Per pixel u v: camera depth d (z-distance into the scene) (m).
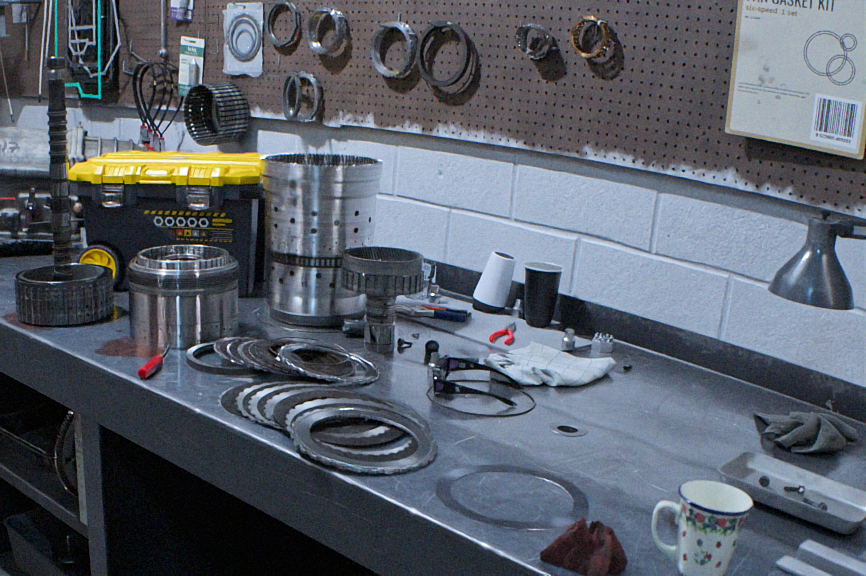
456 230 2.572
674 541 1.382
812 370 1.932
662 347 2.202
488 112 2.331
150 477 2.330
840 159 1.717
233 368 1.951
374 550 1.537
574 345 2.188
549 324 2.346
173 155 2.606
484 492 1.509
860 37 1.578
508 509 1.459
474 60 2.306
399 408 1.821
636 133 2.049
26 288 2.255
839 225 1.490
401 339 2.163
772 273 1.946
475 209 2.502
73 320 2.274
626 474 1.588
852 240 1.782
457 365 1.976
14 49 3.962
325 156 2.323
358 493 1.526
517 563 1.322
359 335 2.221
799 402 1.972
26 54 3.834
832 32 1.614
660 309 2.187
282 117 2.886
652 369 2.108
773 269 1.941
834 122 1.681
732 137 1.879
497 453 1.646
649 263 2.170
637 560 1.330
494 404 1.858
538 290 2.288
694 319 2.128
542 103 2.206
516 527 1.404
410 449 1.634
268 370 1.935
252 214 2.429
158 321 2.103
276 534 2.671
